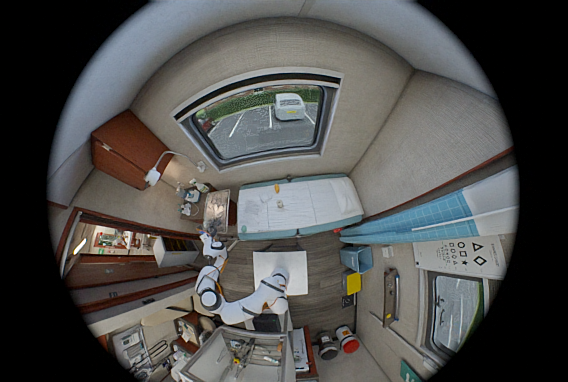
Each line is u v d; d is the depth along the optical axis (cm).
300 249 85.3
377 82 18.4
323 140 70.4
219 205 86.6
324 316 80.7
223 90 25.9
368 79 19.2
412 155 29.0
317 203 94.9
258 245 153.0
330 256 134.9
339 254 134.0
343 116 47.8
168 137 35.7
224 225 79.4
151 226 48.0
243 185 114.1
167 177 70.8
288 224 88.7
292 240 153.5
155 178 25.8
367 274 80.9
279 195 101.6
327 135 61.6
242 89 26.9
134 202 31.5
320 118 54.0
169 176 70.8
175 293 38.2
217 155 73.2
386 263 56.0
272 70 21.6
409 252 33.4
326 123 54.4
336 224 84.6
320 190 100.5
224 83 22.4
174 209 89.0
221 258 54.7
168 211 77.9
